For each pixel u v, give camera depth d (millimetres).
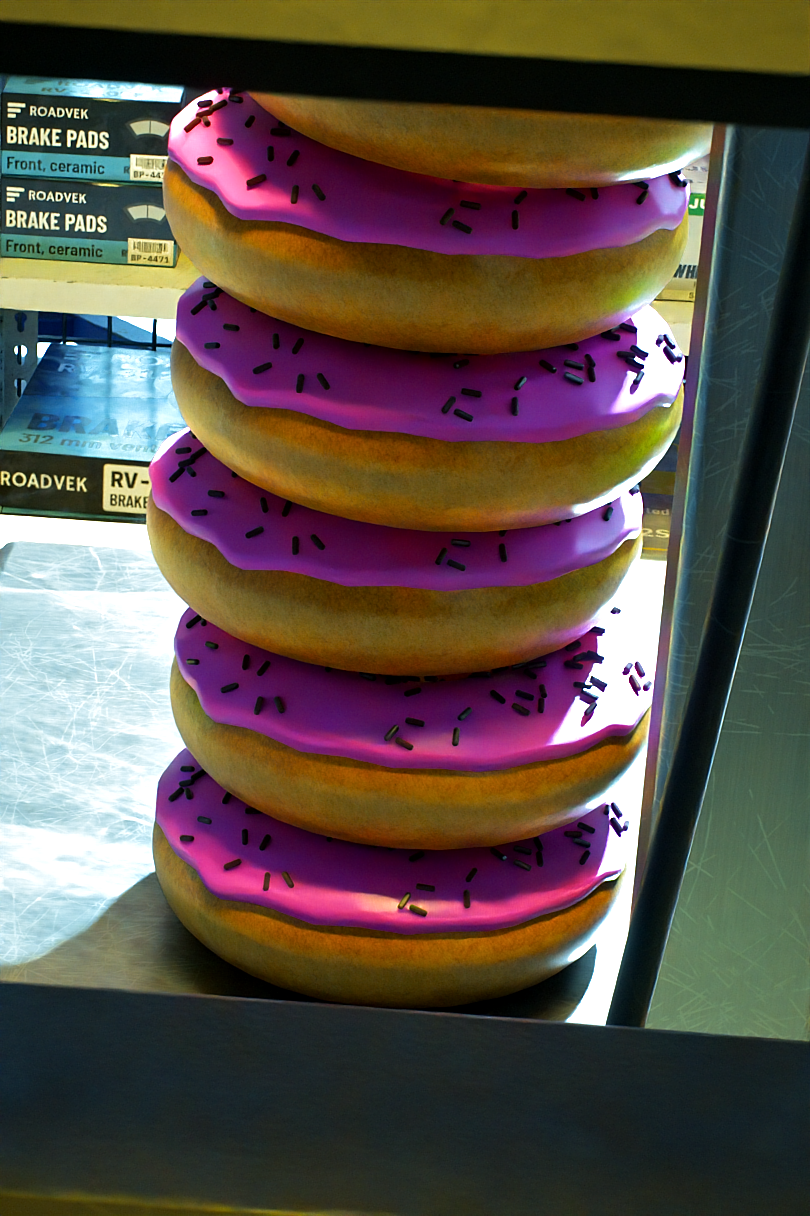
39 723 727
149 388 3013
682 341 2693
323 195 541
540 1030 228
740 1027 503
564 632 593
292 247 545
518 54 95
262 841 607
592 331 562
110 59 97
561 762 592
